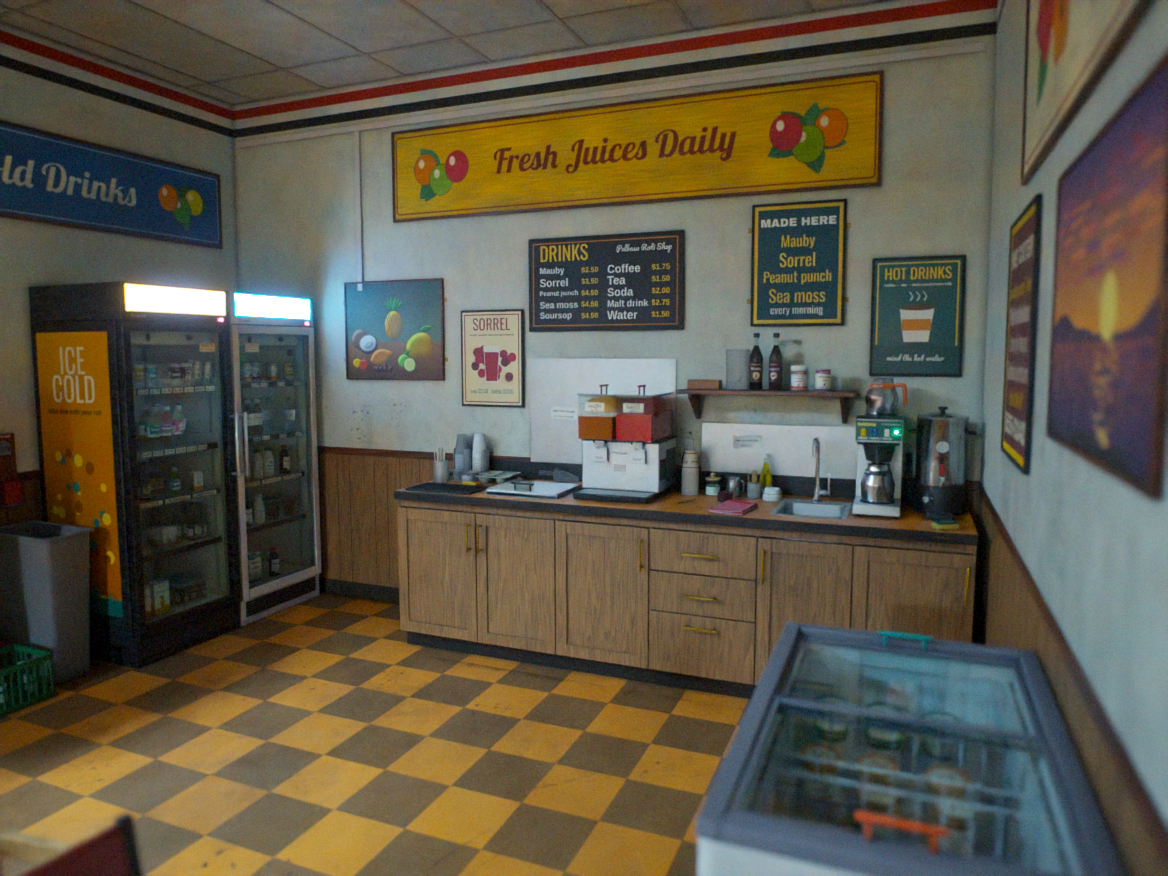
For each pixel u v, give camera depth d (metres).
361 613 5.068
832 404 4.122
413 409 5.109
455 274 4.908
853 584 3.504
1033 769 1.634
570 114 4.520
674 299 4.375
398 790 3.002
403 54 4.565
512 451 4.861
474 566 4.243
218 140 5.367
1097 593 1.475
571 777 3.097
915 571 3.408
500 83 4.683
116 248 4.699
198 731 3.464
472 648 4.374
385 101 4.995
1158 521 1.136
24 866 2.522
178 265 5.110
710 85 4.219
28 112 4.185
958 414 3.685
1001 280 3.240
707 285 4.318
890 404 3.794
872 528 3.429
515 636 4.193
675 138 4.303
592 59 4.456
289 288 5.411
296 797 2.949
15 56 4.108
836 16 3.952
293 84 5.060
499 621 4.223
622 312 4.496
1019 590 2.449
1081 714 1.557
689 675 3.906
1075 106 1.746
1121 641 1.300
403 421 5.147
